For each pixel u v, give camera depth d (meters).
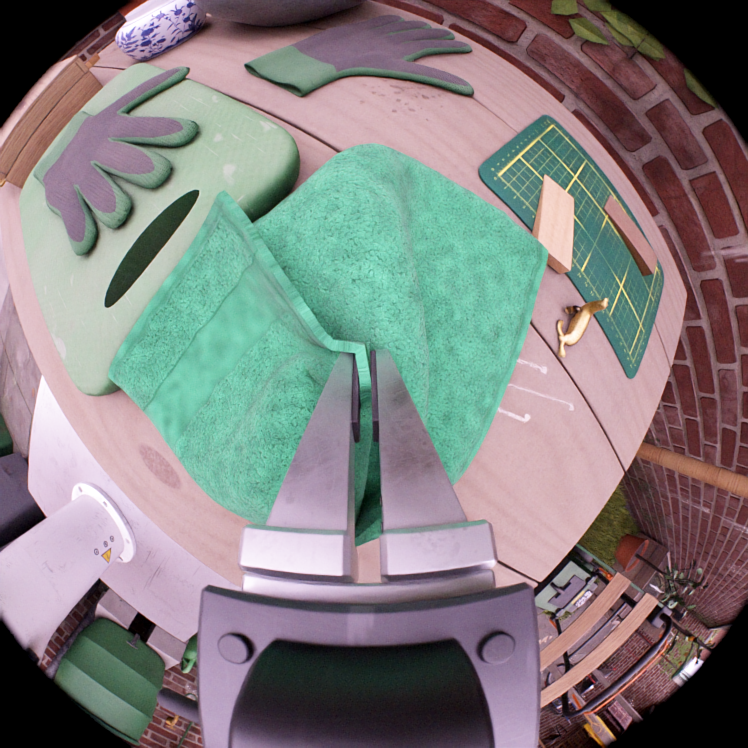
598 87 0.129
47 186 0.078
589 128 0.205
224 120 0.113
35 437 0.197
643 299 0.188
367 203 0.107
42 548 0.090
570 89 0.168
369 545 0.173
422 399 0.124
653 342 0.197
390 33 0.129
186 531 0.158
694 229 0.167
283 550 0.051
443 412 0.166
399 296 0.114
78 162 0.087
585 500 0.197
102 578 0.223
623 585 0.282
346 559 0.051
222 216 0.100
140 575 0.233
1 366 0.639
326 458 0.073
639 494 0.958
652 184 0.189
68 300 0.109
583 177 0.171
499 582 0.193
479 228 0.152
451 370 0.164
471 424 0.167
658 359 0.201
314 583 0.050
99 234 0.109
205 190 0.118
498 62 0.154
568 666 0.382
